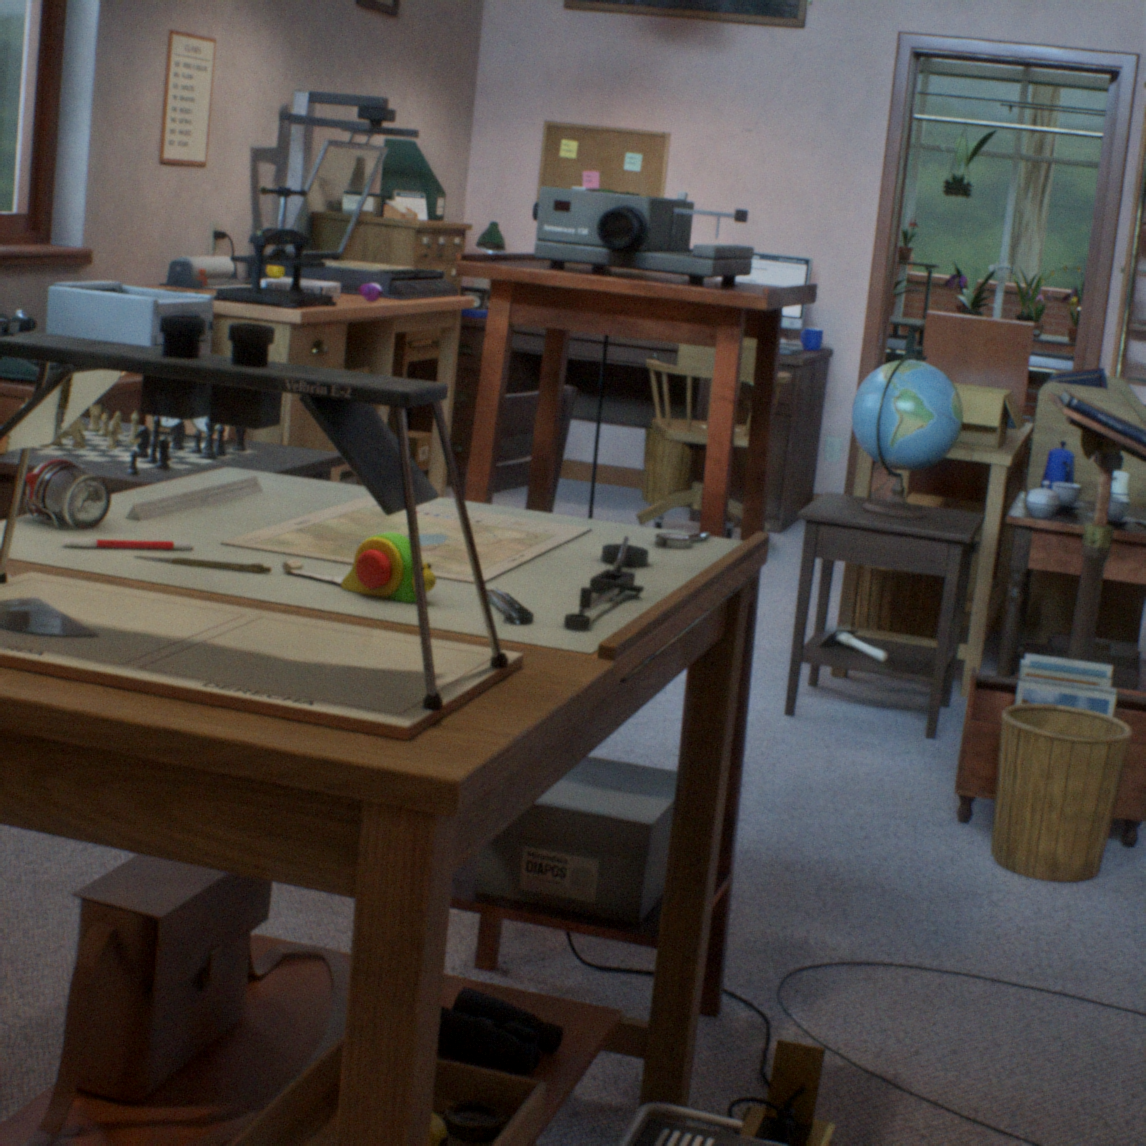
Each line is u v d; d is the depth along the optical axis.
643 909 3.040
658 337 2.873
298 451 4.346
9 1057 2.918
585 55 9.102
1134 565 5.314
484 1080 2.409
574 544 2.515
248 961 2.590
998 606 6.619
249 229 7.178
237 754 1.529
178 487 2.641
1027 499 5.401
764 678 5.816
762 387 3.144
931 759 5.112
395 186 8.040
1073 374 6.185
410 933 1.522
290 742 1.534
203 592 2.035
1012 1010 3.495
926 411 5.264
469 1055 2.543
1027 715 4.390
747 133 8.954
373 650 1.805
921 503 6.572
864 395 5.344
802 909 3.913
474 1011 2.617
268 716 1.600
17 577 1.951
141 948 2.293
